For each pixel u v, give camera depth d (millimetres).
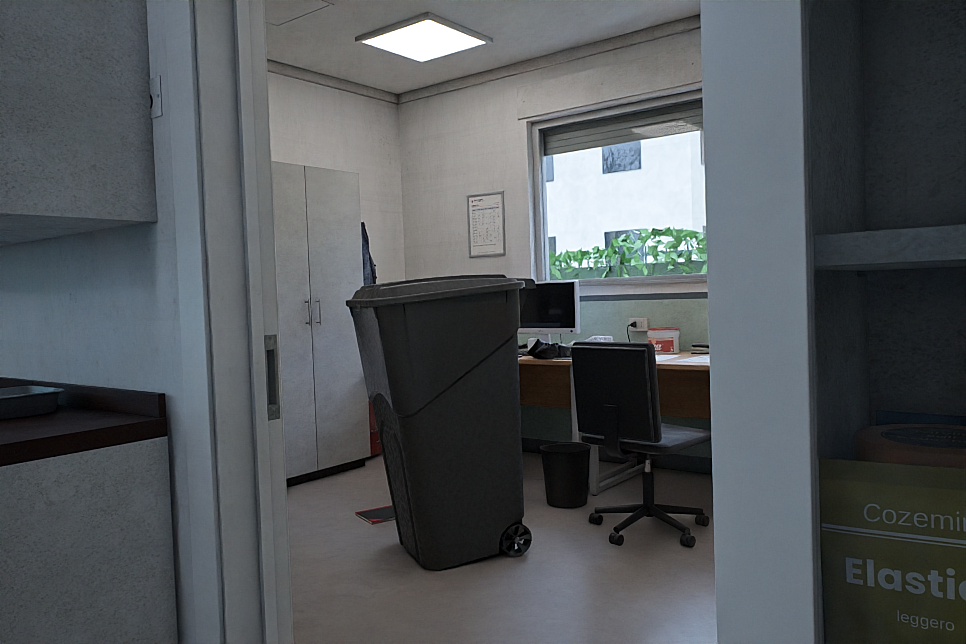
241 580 1479
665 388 4437
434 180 5674
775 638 419
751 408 421
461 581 2940
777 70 404
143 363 1597
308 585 2956
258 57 1520
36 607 1329
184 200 1448
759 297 415
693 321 4482
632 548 3242
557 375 4893
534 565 3083
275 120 4942
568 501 3860
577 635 2445
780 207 406
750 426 422
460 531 3075
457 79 5439
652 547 3245
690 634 2423
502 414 3110
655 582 2860
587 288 4913
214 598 1452
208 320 1435
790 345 407
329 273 4711
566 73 4930
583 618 2570
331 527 3695
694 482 4290
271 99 4919
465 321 3001
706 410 4290
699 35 4375
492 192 5332
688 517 3647
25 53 1340
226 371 1456
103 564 1422
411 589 2878
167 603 1523
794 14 397
